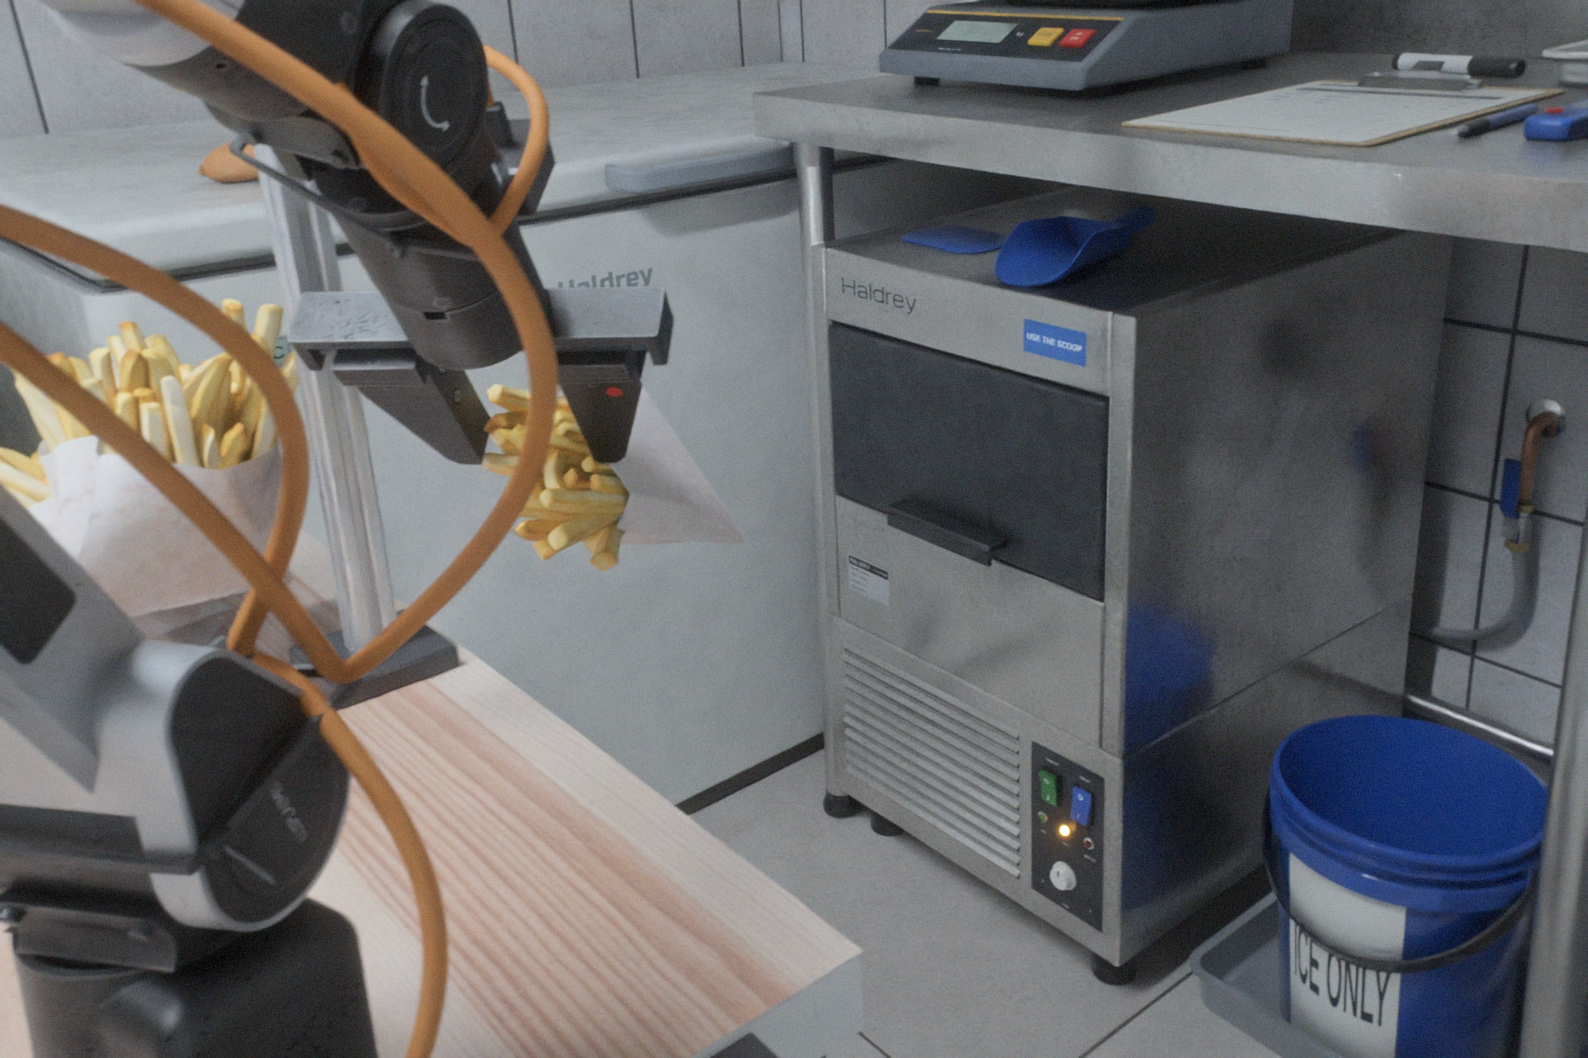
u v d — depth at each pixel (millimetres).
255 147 656
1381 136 1134
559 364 599
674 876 579
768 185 1695
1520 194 989
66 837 398
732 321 1707
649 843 600
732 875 578
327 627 791
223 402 716
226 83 427
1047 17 1493
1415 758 1531
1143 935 1526
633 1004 515
